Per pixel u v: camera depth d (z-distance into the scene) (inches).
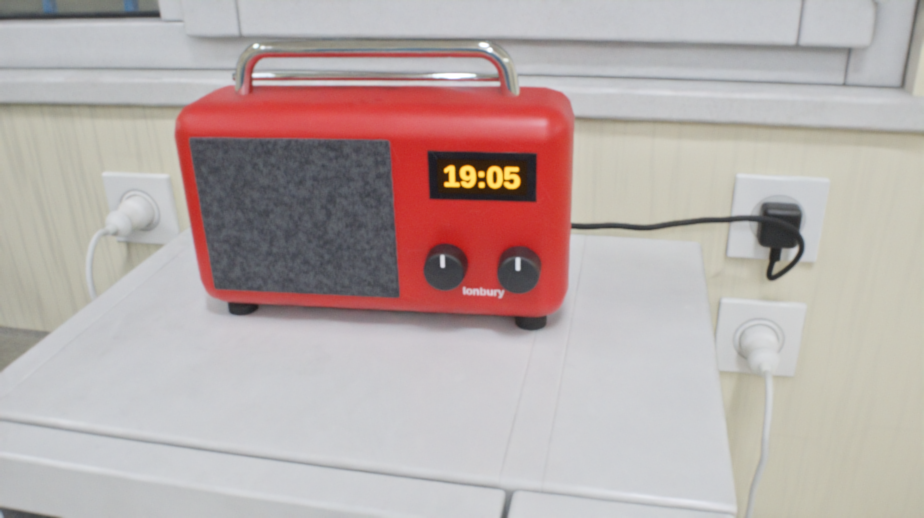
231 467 16.40
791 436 32.71
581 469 16.02
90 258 30.91
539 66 29.34
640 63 28.53
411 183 19.18
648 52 28.31
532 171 18.60
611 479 15.72
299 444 16.95
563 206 19.19
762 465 28.36
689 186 29.09
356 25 29.21
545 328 21.18
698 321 21.32
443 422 17.56
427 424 17.50
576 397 18.30
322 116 19.00
